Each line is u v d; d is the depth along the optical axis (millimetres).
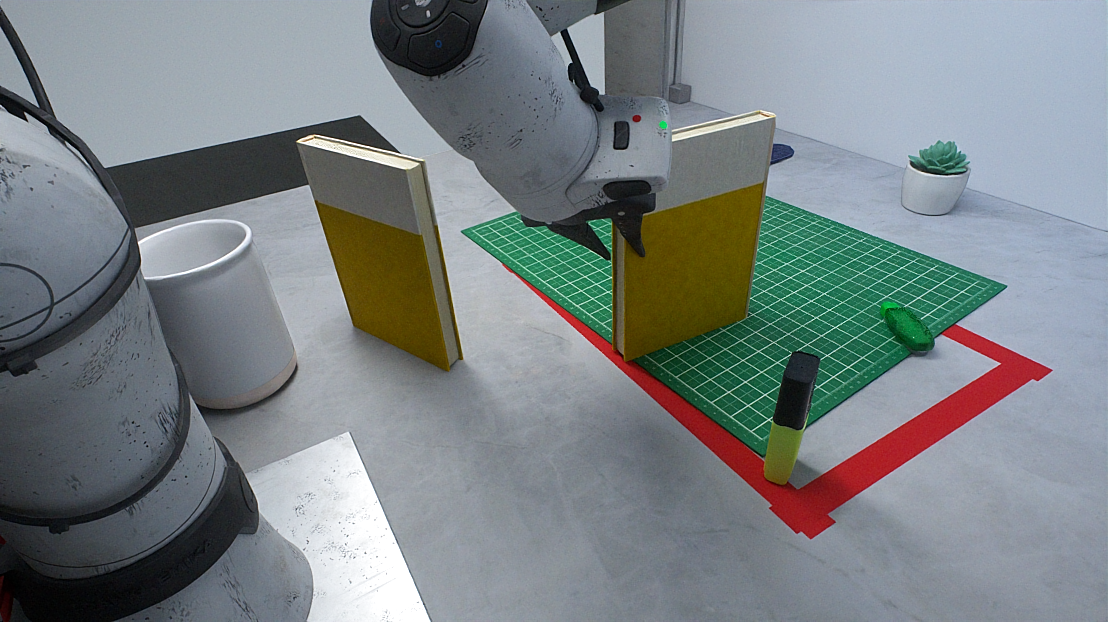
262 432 629
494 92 317
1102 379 610
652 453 570
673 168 569
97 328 223
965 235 860
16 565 342
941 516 495
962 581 449
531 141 355
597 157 405
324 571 481
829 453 556
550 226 534
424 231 597
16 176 196
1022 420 573
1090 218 853
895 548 475
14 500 290
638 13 1712
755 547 483
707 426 593
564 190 407
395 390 669
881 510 503
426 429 616
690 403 619
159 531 339
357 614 450
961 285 754
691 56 1416
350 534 507
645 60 1752
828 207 959
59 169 209
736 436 577
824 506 510
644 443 581
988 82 905
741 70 1302
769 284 785
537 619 448
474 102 318
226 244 659
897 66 1013
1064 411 578
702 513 513
